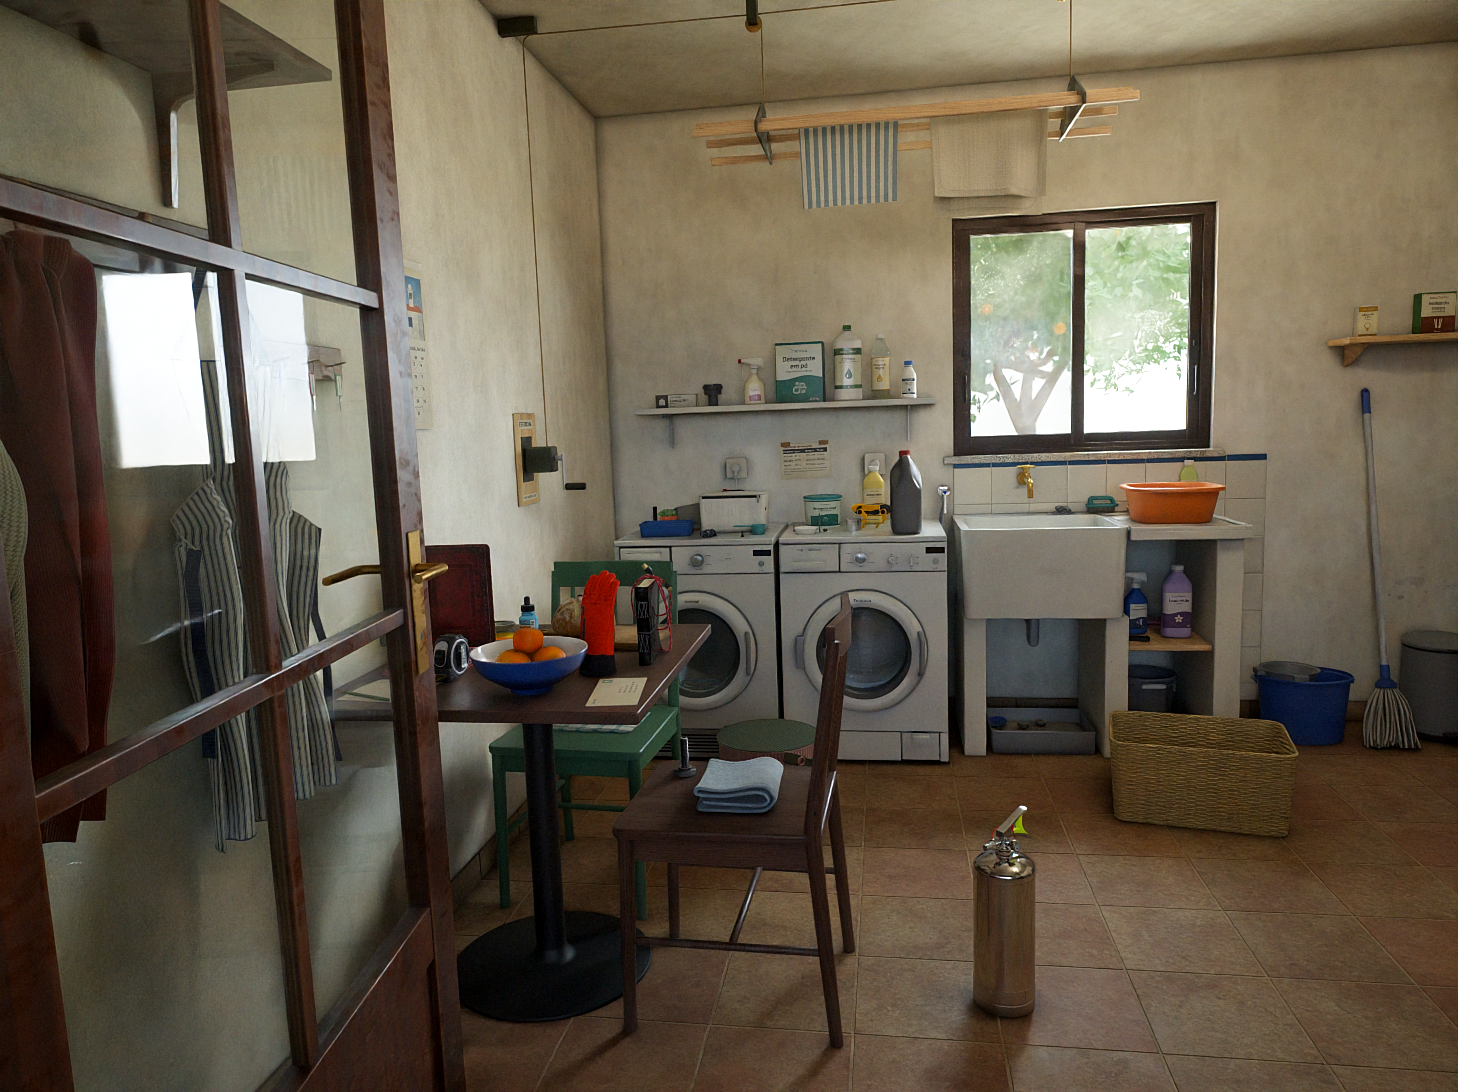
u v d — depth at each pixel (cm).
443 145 270.1
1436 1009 208.7
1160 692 380.6
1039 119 288.4
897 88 389.4
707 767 227.3
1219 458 391.3
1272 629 397.2
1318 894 258.8
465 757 278.0
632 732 268.6
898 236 400.3
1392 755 356.4
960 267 401.6
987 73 375.9
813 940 245.4
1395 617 389.2
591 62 349.1
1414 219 369.9
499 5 299.1
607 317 423.7
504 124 314.1
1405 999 212.6
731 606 364.5
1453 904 251.2
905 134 394.7
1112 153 383.5
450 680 211.7
